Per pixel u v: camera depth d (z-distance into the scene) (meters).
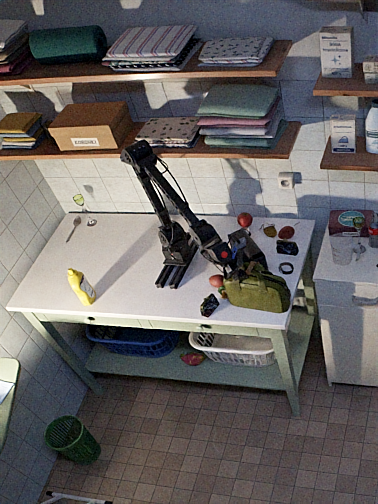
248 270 1.921
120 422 2.882
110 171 2.295
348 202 2.276
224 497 2.617
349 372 2.719
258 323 2.069
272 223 2.377
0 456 2.357
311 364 2.999
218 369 2.753
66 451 2.551
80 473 2.734
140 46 1.575
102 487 2.684
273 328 2.079
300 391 2.910
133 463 2.746
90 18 1.678
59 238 2.443
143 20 1.667
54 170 2.327
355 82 1.630
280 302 2.016
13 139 1.959
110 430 2.860
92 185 2.384
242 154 1.854
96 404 2.956
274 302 2.021
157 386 2.991
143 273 2.265
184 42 1.583
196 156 1.887
